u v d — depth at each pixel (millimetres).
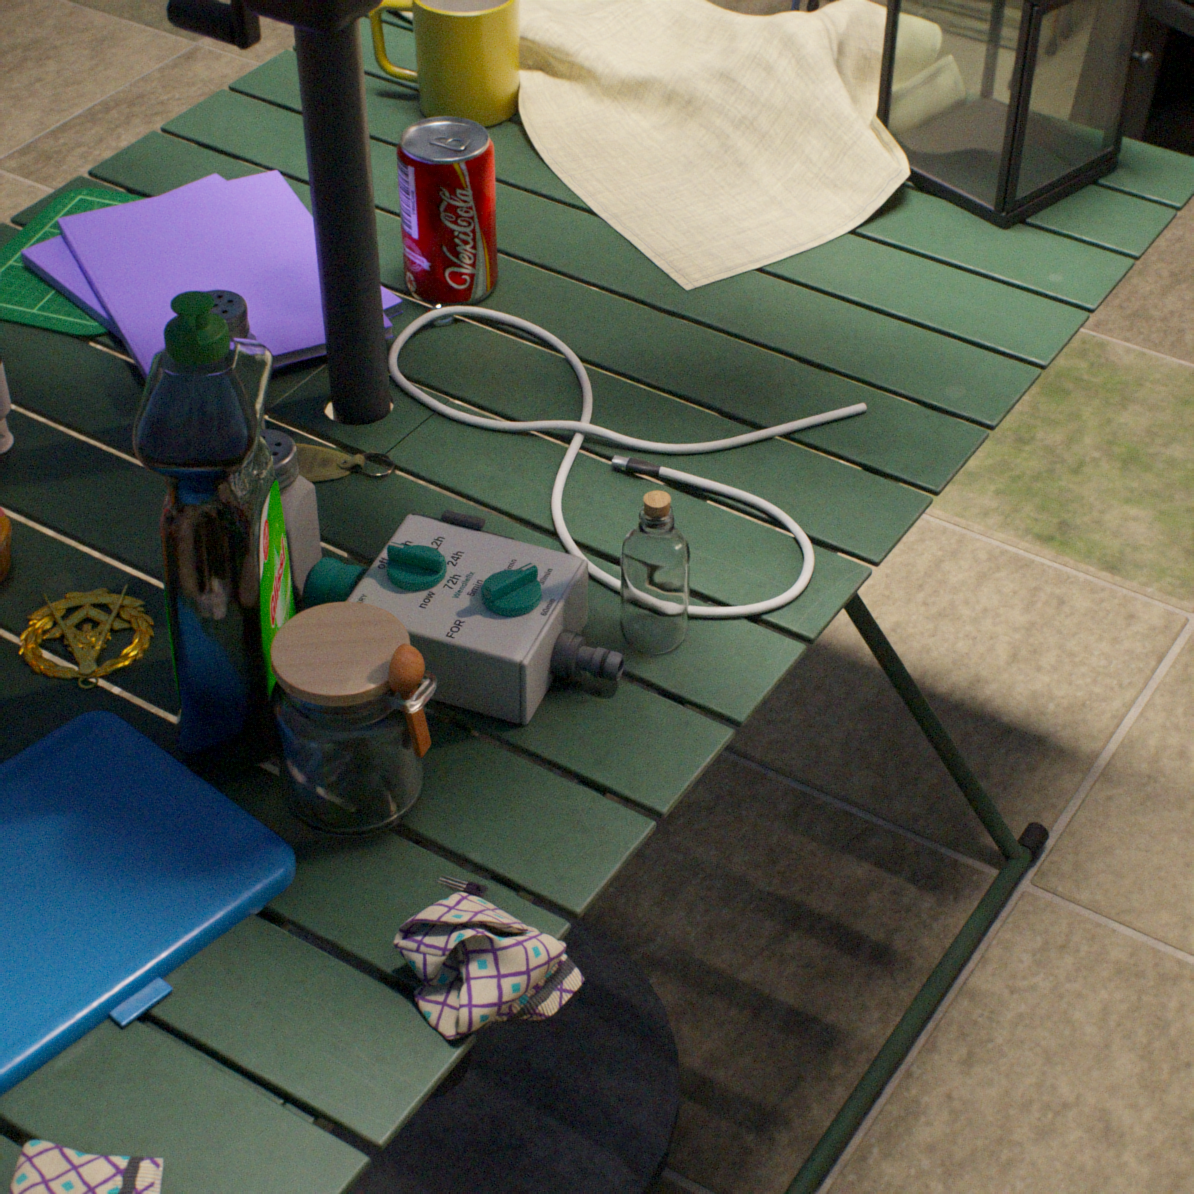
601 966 1976
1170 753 2254
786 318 1523
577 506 1360
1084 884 2116
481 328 1511
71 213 1621
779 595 1297
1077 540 2522
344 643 1100
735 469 1391
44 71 3427
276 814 1158
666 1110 1871
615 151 1699
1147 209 1640
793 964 2040
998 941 2062
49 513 1352
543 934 1073
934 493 1378
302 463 1388
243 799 1166
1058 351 1497
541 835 1147
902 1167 1869
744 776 2229
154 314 1483
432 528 1265
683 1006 2002
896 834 2167
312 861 1132
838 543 1334
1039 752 2255
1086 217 1630
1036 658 2366
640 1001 1952
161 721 1211
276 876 1110
